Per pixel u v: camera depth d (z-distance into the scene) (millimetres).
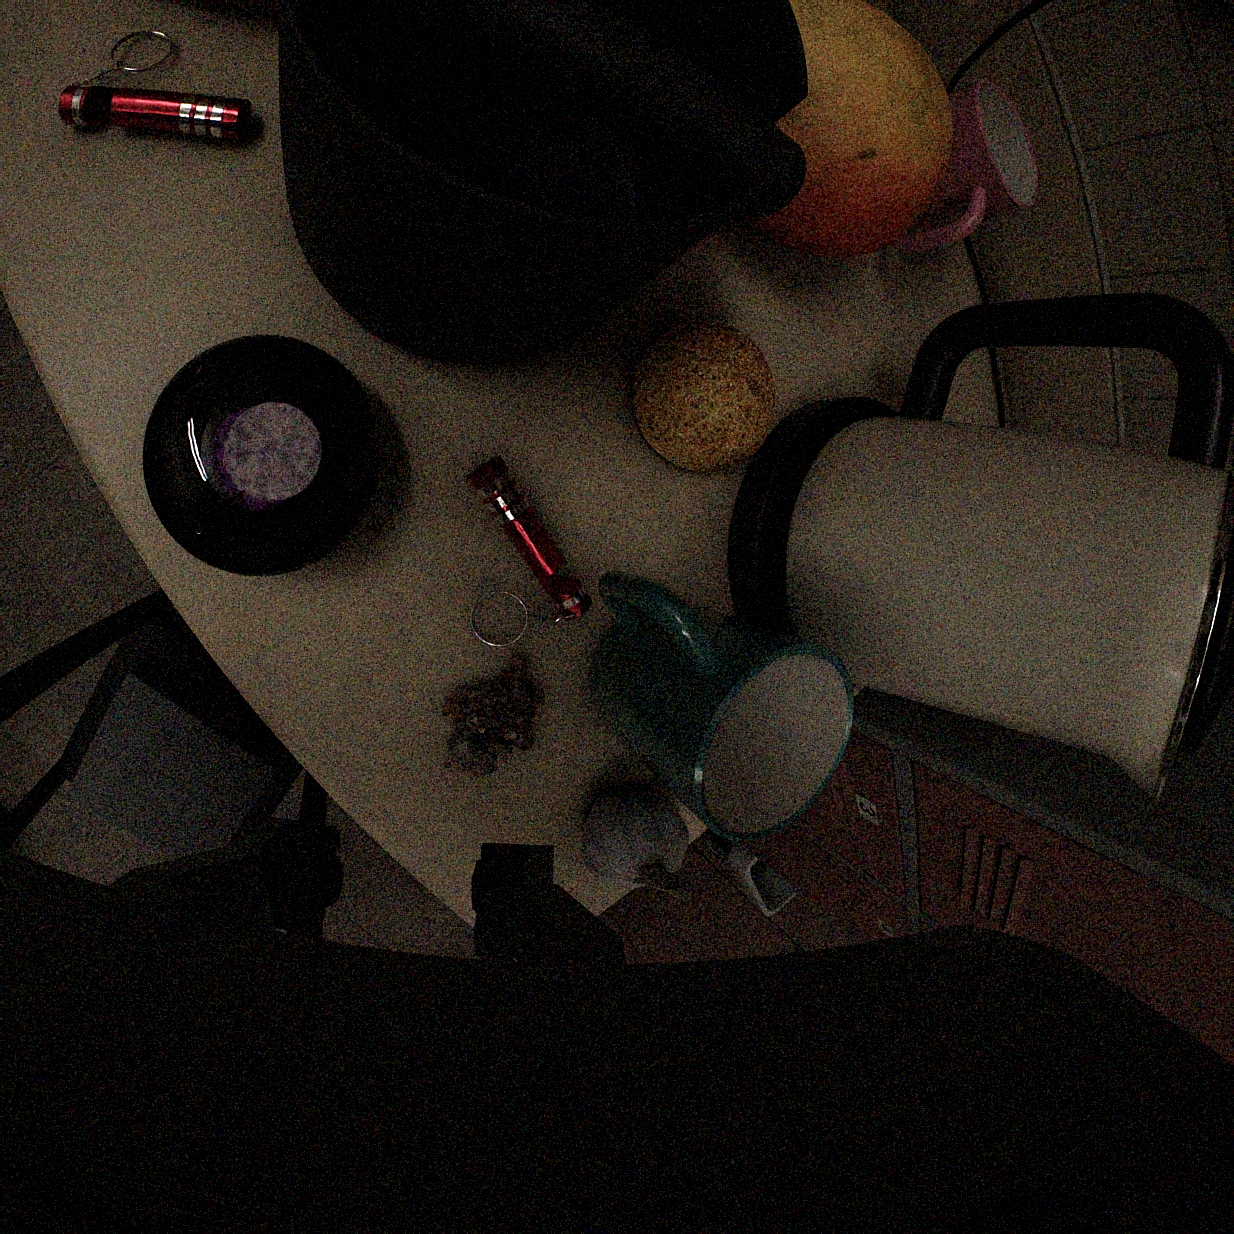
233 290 135
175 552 150
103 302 111
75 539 667
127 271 112
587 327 175
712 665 175
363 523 183
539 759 247
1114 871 219
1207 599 104
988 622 168
